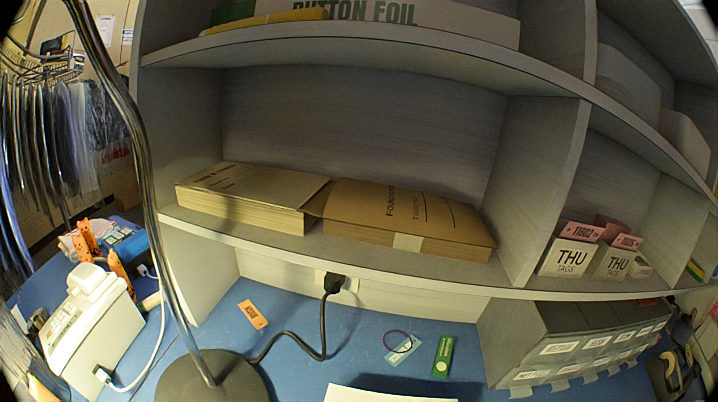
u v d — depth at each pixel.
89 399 0.084
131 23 1.418
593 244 0.160
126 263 0.295
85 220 0.284
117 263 0.243
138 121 0.094
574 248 0.165
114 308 0.189
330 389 0.207
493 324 0.301
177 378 0.185
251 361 0.254
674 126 0.089
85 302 0.161
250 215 0.206
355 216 0.192
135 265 0.315
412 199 0.215
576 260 0.169
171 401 0.155
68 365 0.076
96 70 0.056
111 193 1.962
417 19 0.158
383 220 0.192
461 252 0.196
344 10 0.163
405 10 0.156
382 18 0.162
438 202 0.219
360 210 0.196
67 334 0.098
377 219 0.192
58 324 0.106
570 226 0.158
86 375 0.100
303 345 0.297
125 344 0.194
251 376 0.228
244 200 0.202
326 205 0.197
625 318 0.177
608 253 0.160
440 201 0.224
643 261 0.179
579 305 0.217
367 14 0.162
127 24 1.366
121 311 0.201
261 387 0.218
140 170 0.106
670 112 0.091
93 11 0.758
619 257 0.157
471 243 0.184
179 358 0.216
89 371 0.108
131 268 0.306
